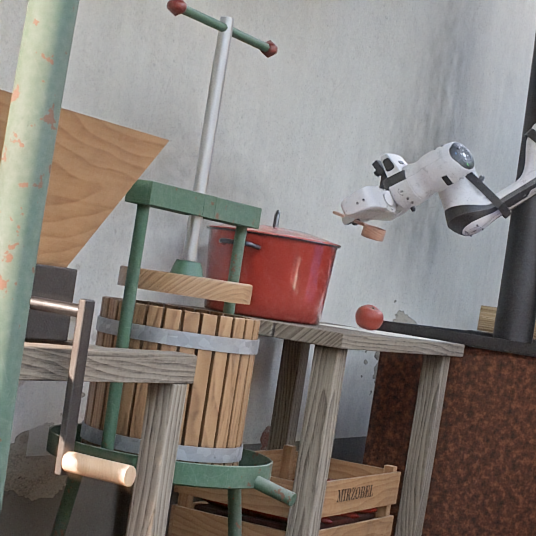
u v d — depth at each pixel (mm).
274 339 3490
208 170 2507
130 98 2800
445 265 4472
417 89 4091
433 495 3422
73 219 1988
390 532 3250
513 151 4932
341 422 3914
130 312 2349
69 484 2572
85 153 1950
